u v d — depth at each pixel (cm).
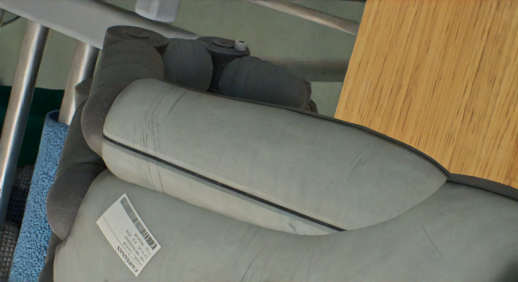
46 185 81.2
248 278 19.3
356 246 18.4
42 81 247.2
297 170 19.0
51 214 21.8
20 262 82.1
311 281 18.7
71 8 80.8
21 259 82.1
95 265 20.9
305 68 88.0
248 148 19.4
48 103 124.9
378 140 19.3
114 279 20.7
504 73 59.2
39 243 81.7
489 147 59.5
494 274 17.5
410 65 63.6
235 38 205.8
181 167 19.8
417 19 63.5
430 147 62.2
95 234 20.9
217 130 19.7
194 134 19.8
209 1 211.4
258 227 19.5
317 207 18.8
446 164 61.4
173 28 74.6
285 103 24.8
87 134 21.1
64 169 22.6
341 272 18.4
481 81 60.2
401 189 18.5
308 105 26.7
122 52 23.3
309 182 18.9
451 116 61.4
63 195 21.7
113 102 20.6
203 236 19.8
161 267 20.1
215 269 19.6
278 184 19.1
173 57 24.6
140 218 20.4
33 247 81.8
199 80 25.0
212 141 19.6
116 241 20.5
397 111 64.0
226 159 19.5
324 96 189.9
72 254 21.4
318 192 18.8
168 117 20.1
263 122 19.7
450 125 61.4
